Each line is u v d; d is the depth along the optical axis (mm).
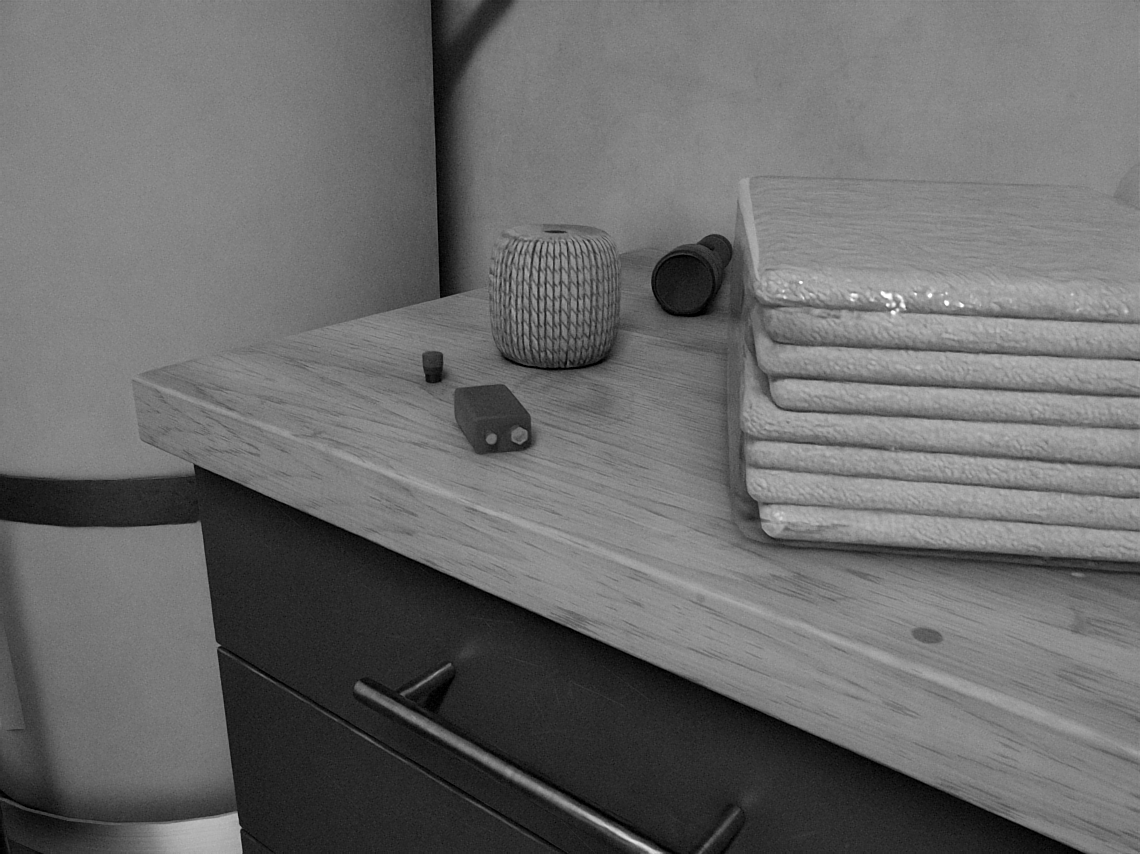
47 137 659
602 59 900
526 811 491
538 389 542
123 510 751
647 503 410
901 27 737
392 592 510
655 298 739
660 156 890
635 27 871
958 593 347
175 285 708
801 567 362
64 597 782
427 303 714
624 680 425
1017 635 323
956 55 719
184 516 762
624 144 910
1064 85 683
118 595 780
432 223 898
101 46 645
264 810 664
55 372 716
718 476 437
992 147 721
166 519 760
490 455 455
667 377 565
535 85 953
